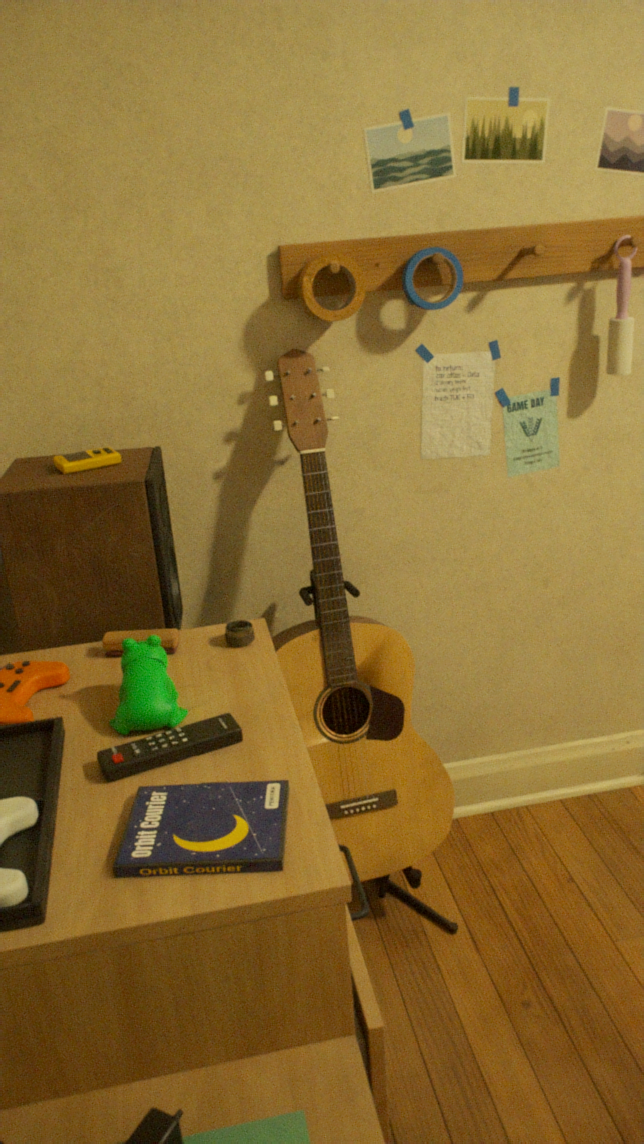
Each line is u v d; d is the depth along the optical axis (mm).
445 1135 1438
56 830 1029
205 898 917
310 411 1671
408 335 1724
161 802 1039
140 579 1480
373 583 1902
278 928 926
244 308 1650
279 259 1621
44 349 1611
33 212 1528
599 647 2069
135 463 1501
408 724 1765
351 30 1518
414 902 1872
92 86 1477
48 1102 949
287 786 1052
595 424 1864
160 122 1515
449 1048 1578
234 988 944
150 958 909
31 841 995
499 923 1827
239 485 1770
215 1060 976
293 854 968
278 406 1727
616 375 1761
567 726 2134
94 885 944
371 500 1833
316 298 1667
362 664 1731
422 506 1859
